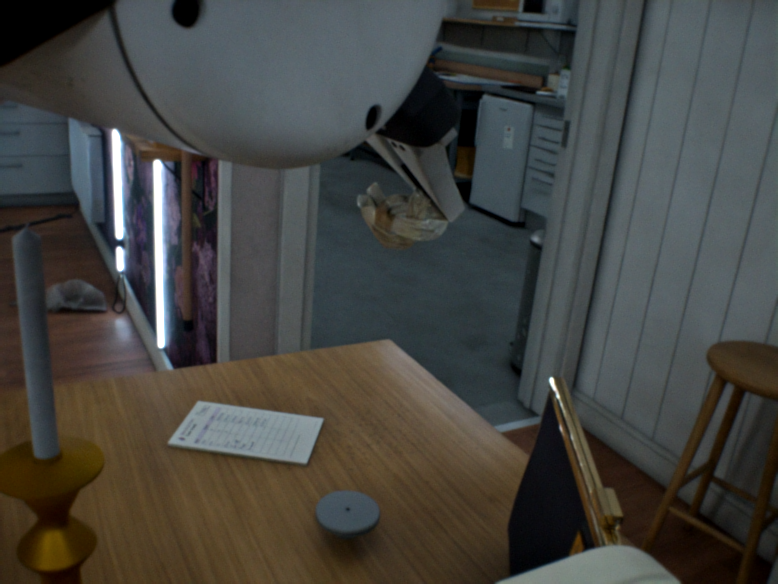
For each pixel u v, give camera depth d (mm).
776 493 1941
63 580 348
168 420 676
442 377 2865
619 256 2382
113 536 521
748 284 1968
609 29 2174
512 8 5822
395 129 376
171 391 727
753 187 1927
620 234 2370
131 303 3079
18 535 511
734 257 2000
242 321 1915
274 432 669
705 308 2101
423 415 728
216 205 1825
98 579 480
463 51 6499
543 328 2568
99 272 3604
